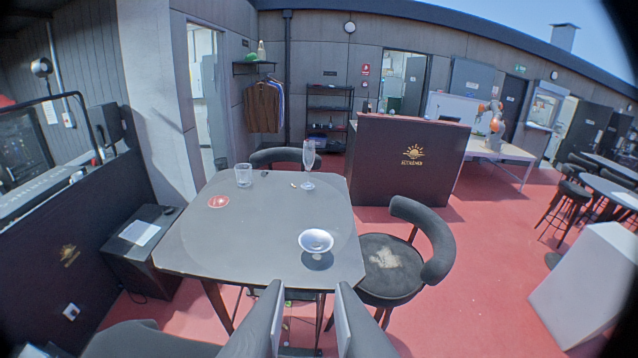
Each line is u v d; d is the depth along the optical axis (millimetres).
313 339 1227
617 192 966
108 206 1306
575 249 928
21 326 546
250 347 51
